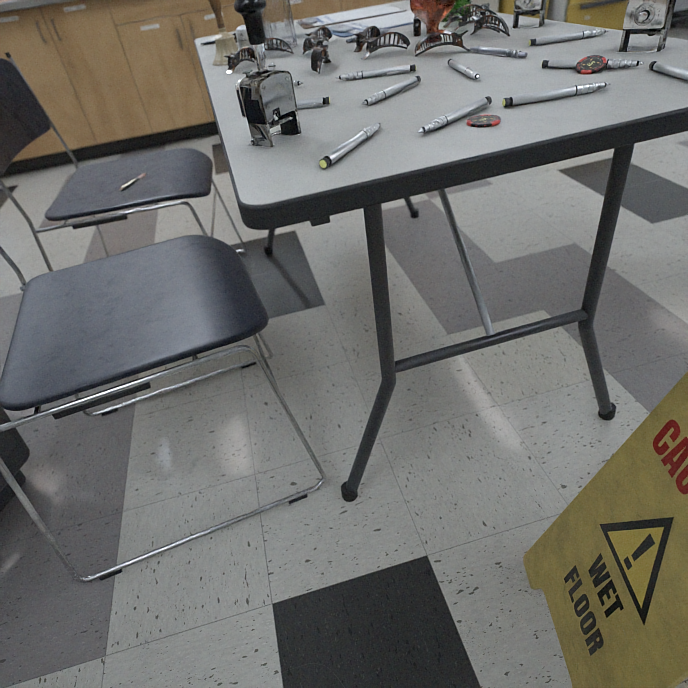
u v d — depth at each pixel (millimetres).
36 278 1086
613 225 822
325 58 998
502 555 945
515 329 921
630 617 636
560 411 1195
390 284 1718
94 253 2217
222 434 1277
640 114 563
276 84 612
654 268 1595
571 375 1281
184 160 1630
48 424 1389
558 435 1142
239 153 639
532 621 852
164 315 917
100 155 3381
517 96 638
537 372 1305
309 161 582
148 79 3128
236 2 559
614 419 1157
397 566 955
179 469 1206
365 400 1306
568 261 1689
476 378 1316
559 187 2136
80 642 920
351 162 561
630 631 634
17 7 2755
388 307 802
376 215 699
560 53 839
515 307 1530
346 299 1681
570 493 1027
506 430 1172
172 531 1076
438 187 536
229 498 1123
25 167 3315
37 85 3009
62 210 1401
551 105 629
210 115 3331
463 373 1337
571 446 1115
